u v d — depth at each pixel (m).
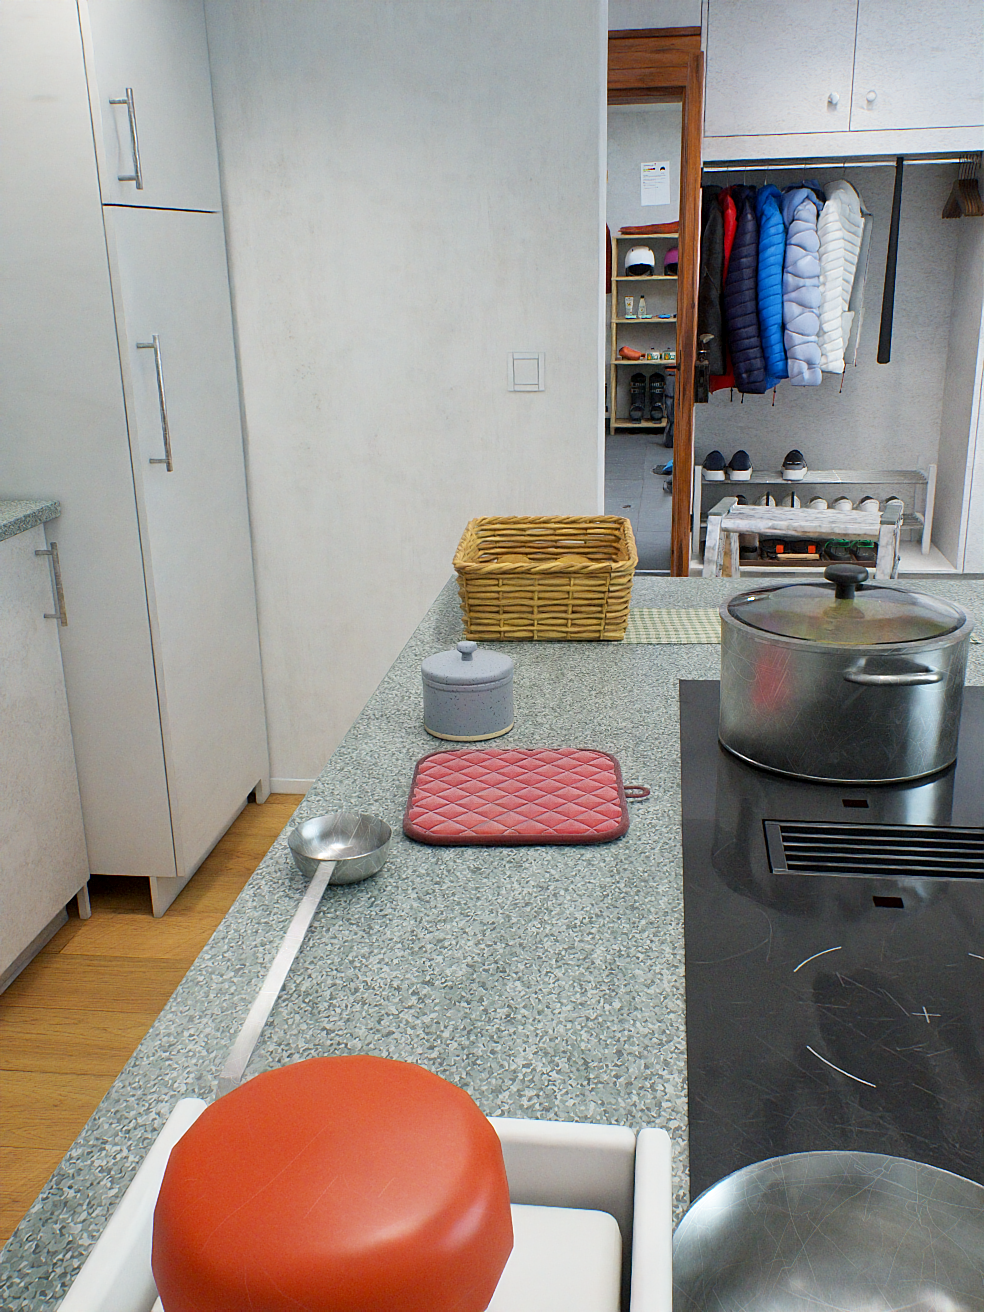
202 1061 0.756
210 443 2.830
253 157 2.911
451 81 2.809
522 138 2.826
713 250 4.908
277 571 3.213
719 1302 0.538
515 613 1.523
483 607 1.520
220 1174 0.159
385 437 3.071
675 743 1.220
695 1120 0.690
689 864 0.973
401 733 1.259
